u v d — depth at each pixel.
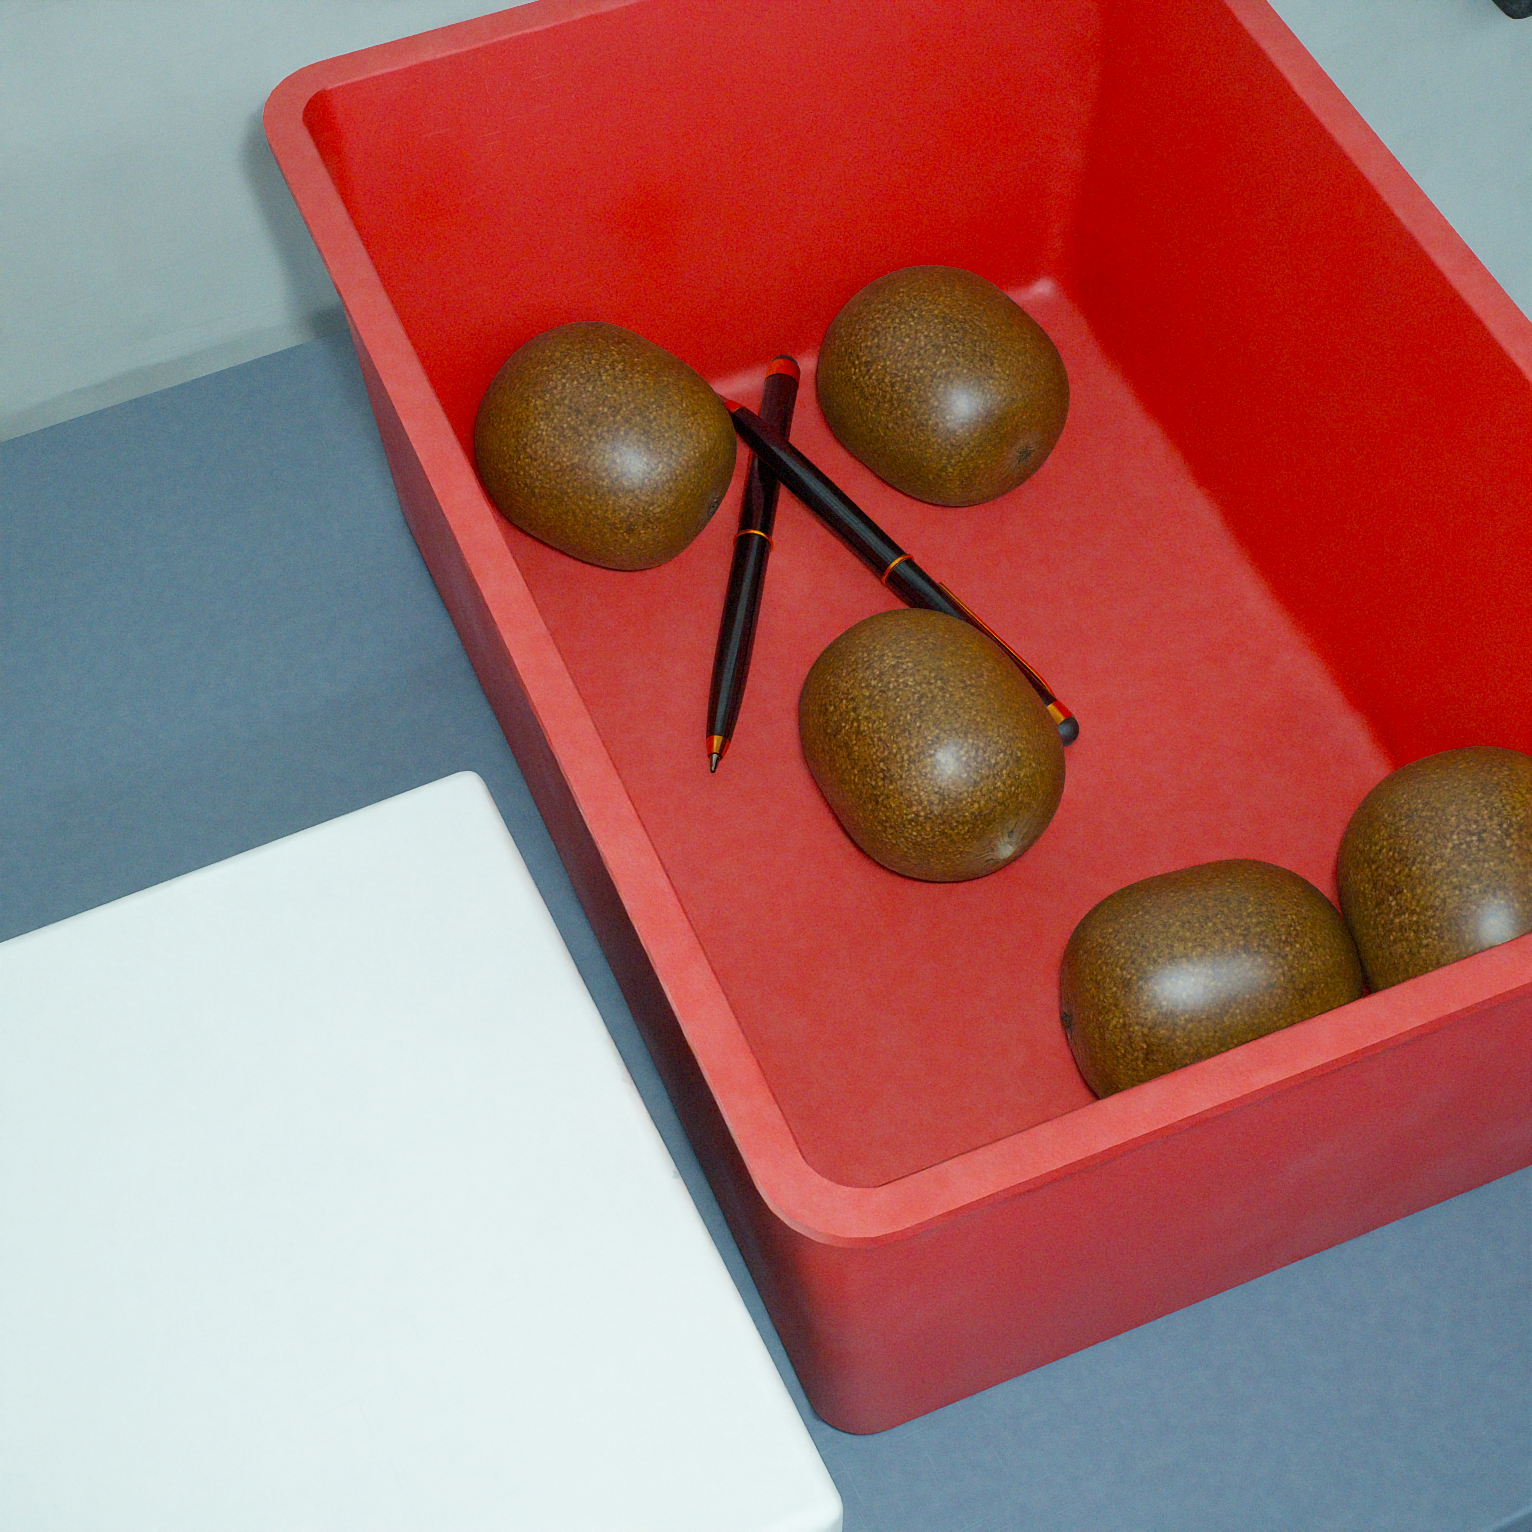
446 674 0.673
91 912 0.521
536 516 0.660
